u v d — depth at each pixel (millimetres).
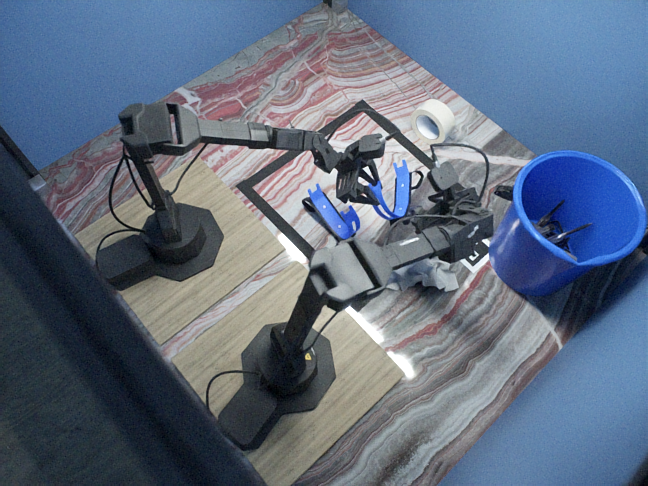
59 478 1738
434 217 956
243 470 271
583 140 1304
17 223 343
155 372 293
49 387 1870
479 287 1271
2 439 1788
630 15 1036
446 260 932
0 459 1760
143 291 1233
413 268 1250
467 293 1263
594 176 1154
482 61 1399
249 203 1360
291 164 1419
